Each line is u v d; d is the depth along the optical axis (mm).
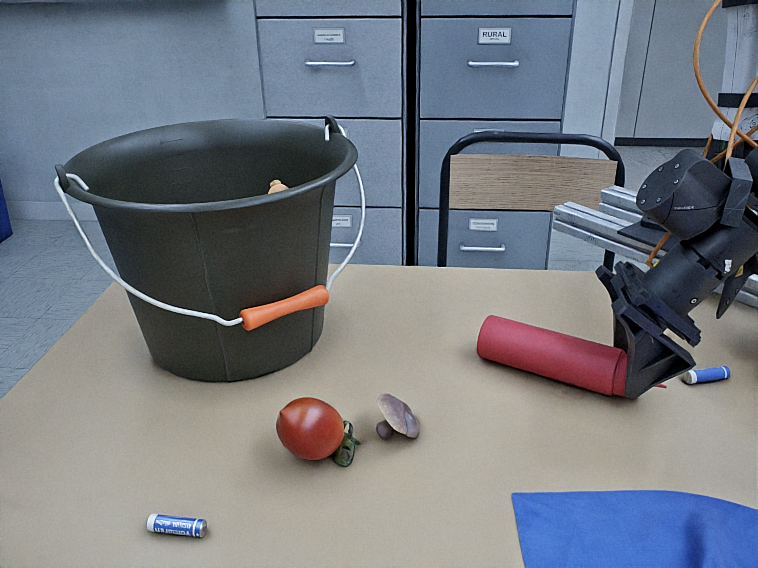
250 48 2758
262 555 558
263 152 885
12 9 2777
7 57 2874
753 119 885
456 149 1413
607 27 2589
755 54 861
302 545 566
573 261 2740
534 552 555
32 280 2665
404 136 2198
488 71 2057
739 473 632
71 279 2667
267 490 622
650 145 4122
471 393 747
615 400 732
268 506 605
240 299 706
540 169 1417
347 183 2272
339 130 824
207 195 901
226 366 753
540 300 928
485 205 1467
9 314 2431
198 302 701
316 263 758
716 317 802
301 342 793
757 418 701
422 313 902
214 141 882
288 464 652
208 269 677
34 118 2993
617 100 2702
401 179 2249
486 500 608
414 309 912
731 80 897
